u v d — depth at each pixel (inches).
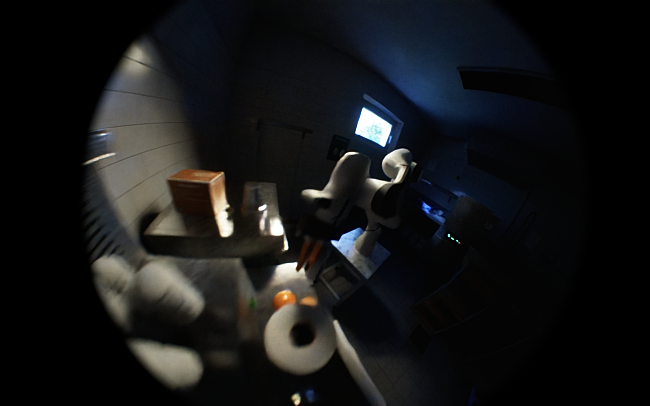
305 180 60.73
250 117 34.99
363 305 40.74
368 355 22.05
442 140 78.21
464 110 35.26
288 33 21.44
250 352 3.42
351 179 10.76
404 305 42.04
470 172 61.10
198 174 11.56
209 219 12.61
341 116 50.99
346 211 11.07
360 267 28.15
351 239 37.26
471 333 20.24
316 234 10.93
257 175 48.00
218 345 2.39
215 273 6.03
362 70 40.97
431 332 28.24
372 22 15.21
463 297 29.30
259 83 29.53
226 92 23.68
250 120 35.18
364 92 48.10
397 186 10.93
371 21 14.92
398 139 74.52
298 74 33.43
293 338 8.58
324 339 5.05
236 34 11.60
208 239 10.67
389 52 26.17
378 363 19.26
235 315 4.43
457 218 51.62
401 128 70.91
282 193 58.37
